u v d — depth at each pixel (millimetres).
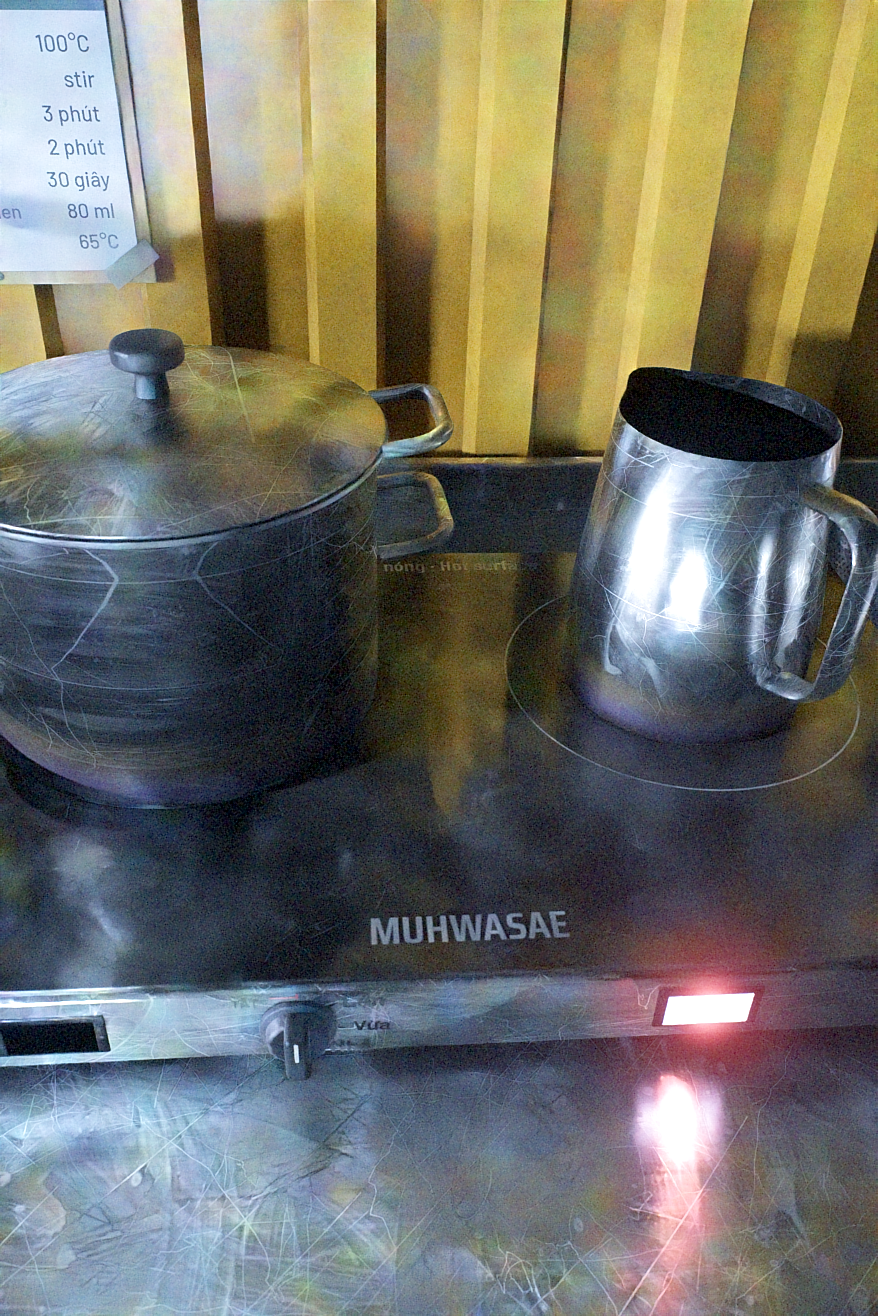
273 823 568
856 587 530
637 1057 545
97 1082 525
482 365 868
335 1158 498
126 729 539
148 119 749
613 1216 480
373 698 657
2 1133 503
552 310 869
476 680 674
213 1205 479
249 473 507
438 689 666
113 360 535
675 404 653
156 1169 491
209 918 516
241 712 547
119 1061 535
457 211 820
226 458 511
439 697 659
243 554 499
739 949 511
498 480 890
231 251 825
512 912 525
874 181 809
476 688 668
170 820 568
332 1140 505
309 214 803
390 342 874
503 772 606
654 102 786
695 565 569
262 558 506
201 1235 468
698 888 541
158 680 522
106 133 745
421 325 868
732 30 745
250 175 795
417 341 875
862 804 594
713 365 906
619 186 819
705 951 509
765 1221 480
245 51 750
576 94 780
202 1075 530
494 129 769
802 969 508
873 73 767
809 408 614
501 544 925
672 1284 458
